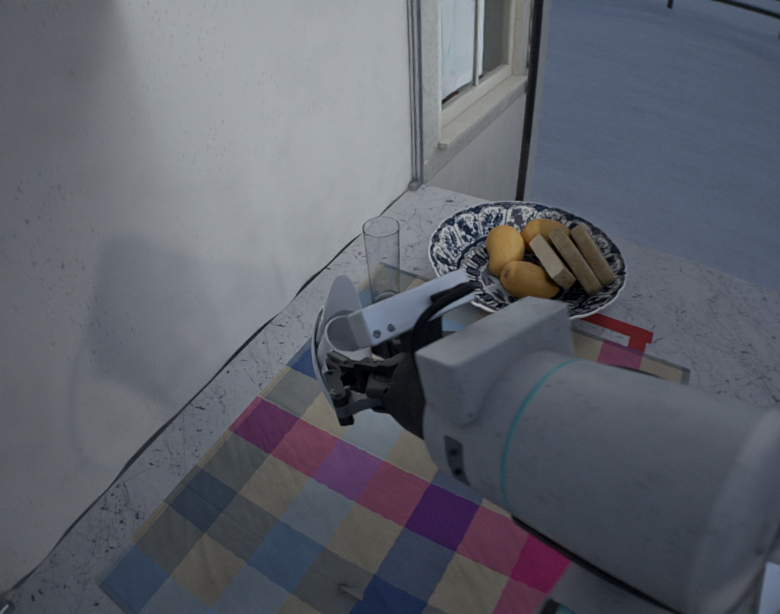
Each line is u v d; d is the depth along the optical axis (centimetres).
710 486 15.4
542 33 195.0
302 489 62.9
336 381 39.4
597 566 20.6
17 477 49.2
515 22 173.5
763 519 15.2
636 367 74.3
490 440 24.8
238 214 71.1
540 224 89.0
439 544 56.6
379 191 105.5
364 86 86.7
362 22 79.0
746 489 14.5
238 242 73.4
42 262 46.3
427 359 26.4
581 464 20.0
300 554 56.3
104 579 53.1
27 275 45.0
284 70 68.2
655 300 85.4
